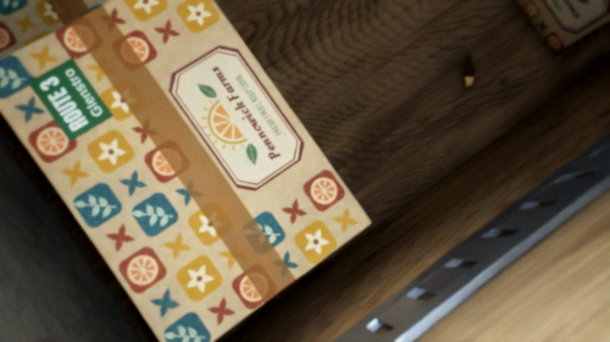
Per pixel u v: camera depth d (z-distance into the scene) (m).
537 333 0.320
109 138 0.662
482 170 0.982
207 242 0.658
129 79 0.677
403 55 1.271
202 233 0.659
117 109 0.669
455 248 0.562
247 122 0.689
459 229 0.675
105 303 1.010
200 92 0.687
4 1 0.875
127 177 0.658
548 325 0.320
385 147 1.228
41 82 0.662
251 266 0.661
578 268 0.365
